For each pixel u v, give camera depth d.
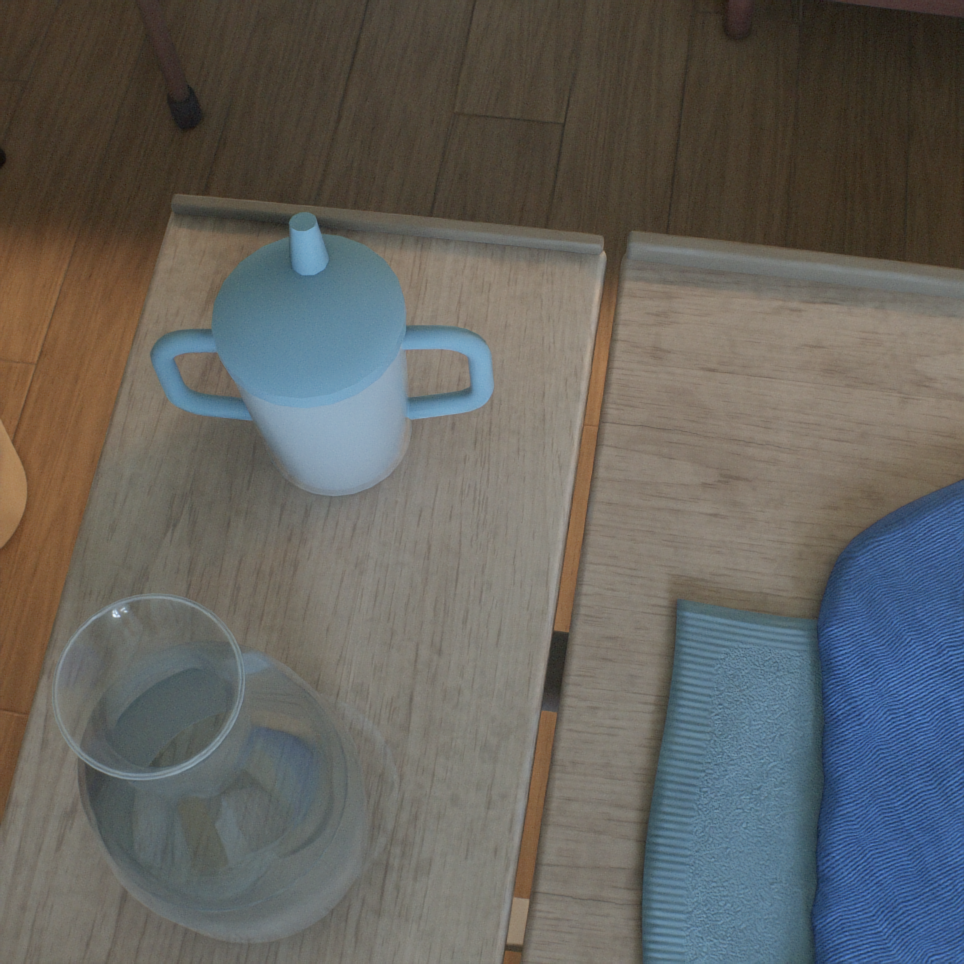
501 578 0.697
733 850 0.638
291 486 0.720
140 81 1.802
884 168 1.709
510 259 0.768
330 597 0.696
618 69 1.780
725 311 0.751
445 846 0.647
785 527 0.702
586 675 0.676
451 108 1.766
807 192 1.698
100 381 1.630
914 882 0.622
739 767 0.653
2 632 1.514
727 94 1.759
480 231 0.766
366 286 0.638
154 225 1.713
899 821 0.633
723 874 0.634
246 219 0.783
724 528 0.703
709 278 0.759
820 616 0.675
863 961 0.609
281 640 0.688
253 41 1.821
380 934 0.632
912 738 0.647
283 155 1.746
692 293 0.756
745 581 0.692
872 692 0.656
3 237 1.715
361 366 0.625
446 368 0.743
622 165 1.722
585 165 1.723
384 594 0.696
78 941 0.634
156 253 1.696
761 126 1.738
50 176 1.749
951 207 1.684
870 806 0.636
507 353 0.745
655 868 0.636
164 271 0.773
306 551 0.706
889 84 1.759
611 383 0.736
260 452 0.728
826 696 0.659
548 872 0.640
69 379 1.633
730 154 1.723
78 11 1.856
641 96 1.762
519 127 1.749
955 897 0.618
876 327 0.744
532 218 1.696
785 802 0.646
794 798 0.647
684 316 0.750
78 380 1.632
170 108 1.746
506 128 1.749
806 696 0.665
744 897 0.630
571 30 1.808
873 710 0.653
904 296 0.751
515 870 0.644
